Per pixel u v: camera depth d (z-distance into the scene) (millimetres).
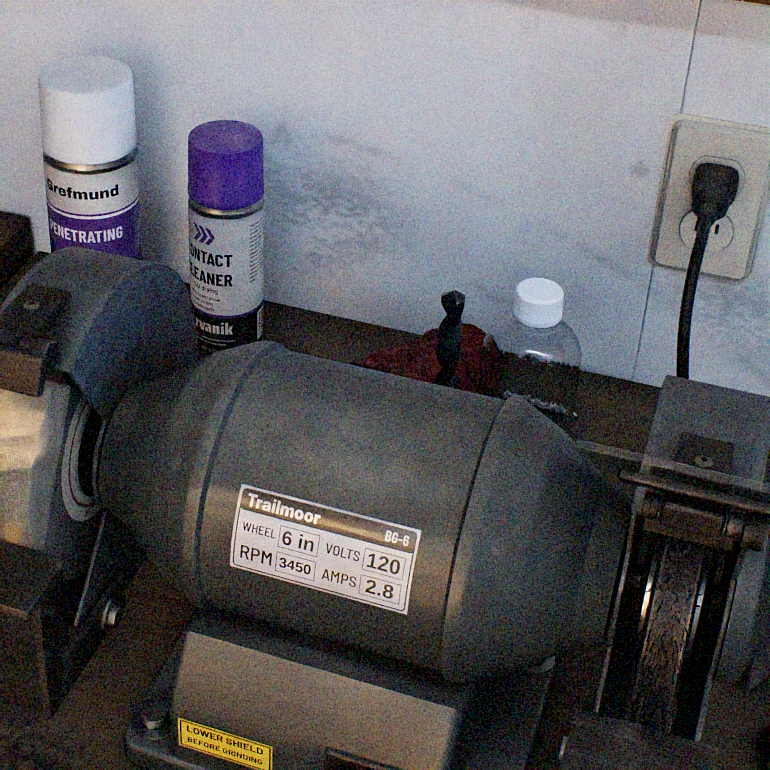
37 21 1068
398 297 1081
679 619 609
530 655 661
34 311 669
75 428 722
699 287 990
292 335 1079
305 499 656
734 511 553
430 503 642
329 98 1015
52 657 702
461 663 655
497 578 634
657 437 615
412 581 643
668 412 628
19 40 1083
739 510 552
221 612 727
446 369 861
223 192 971
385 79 993
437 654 659
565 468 659
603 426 994
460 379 1018
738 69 903
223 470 668
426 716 681
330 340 1074
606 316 1027
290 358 710
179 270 1141
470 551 631
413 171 1022
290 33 1000
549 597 642
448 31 958
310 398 680
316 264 1092
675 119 933
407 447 656
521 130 976
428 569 639
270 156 1057
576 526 647
